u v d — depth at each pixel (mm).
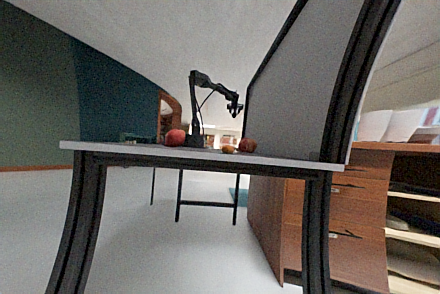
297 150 418
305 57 446
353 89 281
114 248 852
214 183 2314
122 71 3087
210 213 1281
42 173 2363
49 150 2564
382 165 695
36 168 2526
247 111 1082
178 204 1093
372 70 273
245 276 730
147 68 3083
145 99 3522
